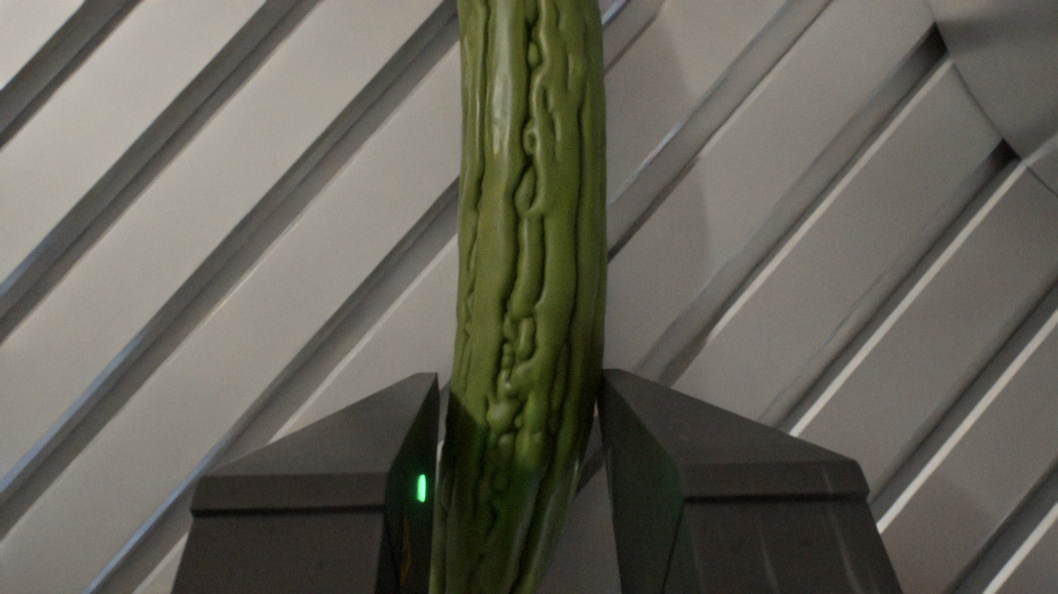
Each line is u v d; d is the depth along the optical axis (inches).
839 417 8.65
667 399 6.32
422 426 6.31
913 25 8.82
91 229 8.80
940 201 8.78
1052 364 8.78
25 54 8.36
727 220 8.66
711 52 8.71
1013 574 8.69
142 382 8.77
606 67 8.70
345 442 5.07
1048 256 8.82
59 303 8.30
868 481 8.65
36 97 8.81
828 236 8.71
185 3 8.45
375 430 5.39
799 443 4.87
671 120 8.66
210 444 8.33
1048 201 8.84
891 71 8.80
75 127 8.36
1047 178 8.69
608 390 7.27
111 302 8.32
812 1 9.26
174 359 8.34
